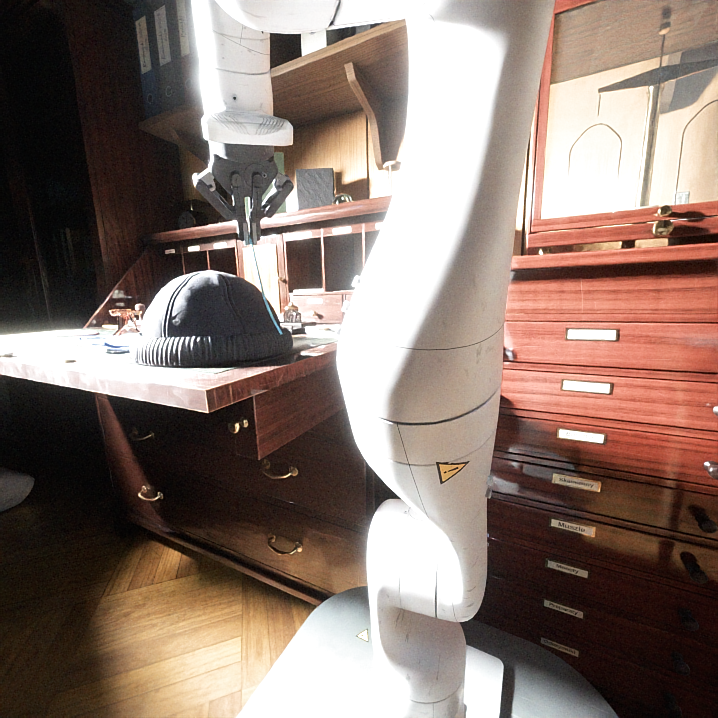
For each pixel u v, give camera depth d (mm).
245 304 473
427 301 140
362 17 112
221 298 458
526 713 446
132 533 1258
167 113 1111
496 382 170
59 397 1554
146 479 1107
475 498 211
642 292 519
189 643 850
